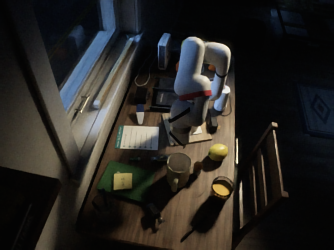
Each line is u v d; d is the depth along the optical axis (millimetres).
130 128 1345
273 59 3101
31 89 641
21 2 520
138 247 1690
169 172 1083
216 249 979
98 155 1235
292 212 1871
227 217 1063
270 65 3017
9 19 507
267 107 2565
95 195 1106
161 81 1536
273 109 2551
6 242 337
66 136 840
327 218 1841
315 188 2003
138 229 1021
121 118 1389
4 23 505
